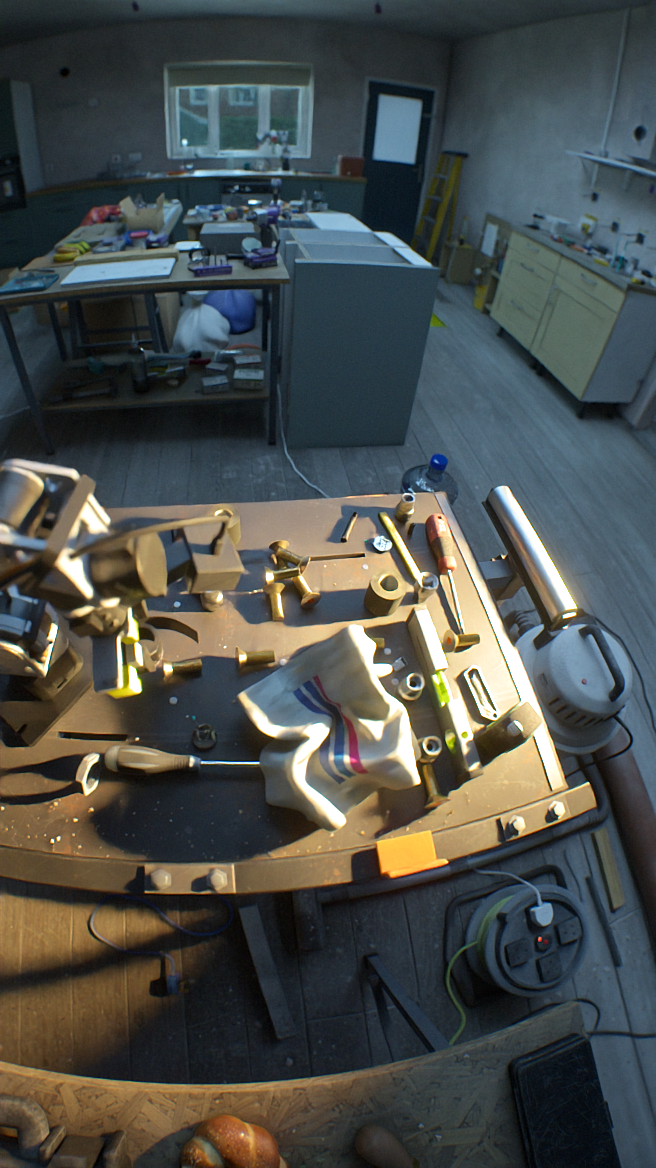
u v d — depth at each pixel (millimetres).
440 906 741
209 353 2221
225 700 491
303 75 3693
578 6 1593
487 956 546
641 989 432
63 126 3738
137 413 2258
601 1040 364
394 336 1734
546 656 838
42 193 3738
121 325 2656
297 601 601
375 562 652
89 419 2215
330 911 756
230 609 589
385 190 4625
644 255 1972
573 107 2167
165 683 504
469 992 543
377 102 3894
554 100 2323
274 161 4307
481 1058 172
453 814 382
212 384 1908
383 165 4405
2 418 2225
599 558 1573
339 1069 431
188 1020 526
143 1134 122
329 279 1565
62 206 3901
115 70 3415
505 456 2063
